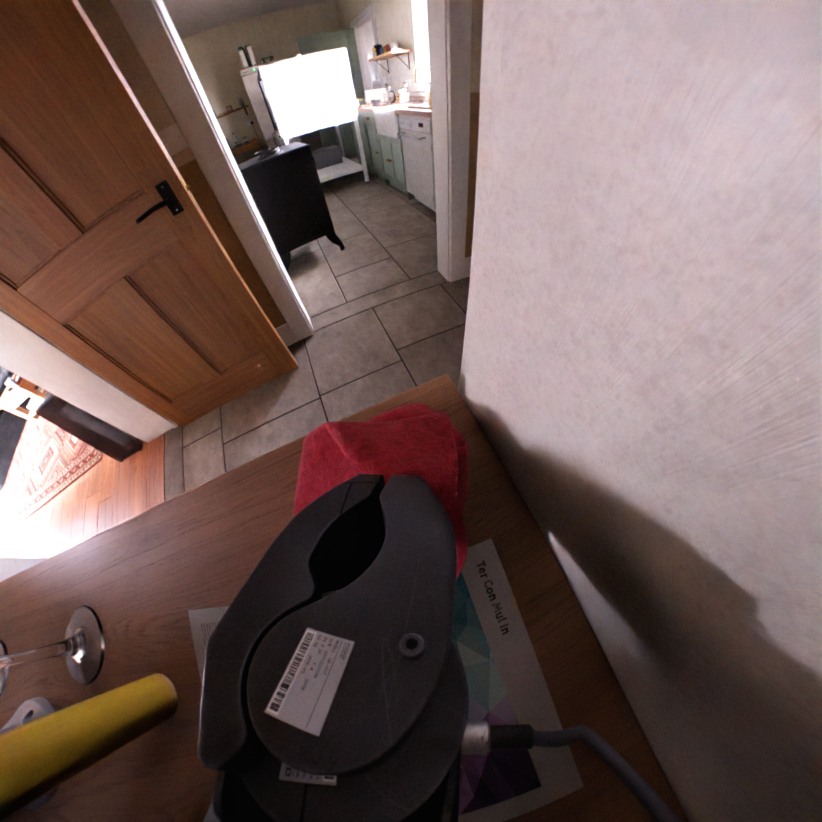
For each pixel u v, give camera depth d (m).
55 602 0.152
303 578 0.070
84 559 0.178
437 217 1.341
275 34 1.887
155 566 0.177
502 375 0.149
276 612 0.059
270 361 1.290
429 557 0.078
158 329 0.835
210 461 1.212
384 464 0.154
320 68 1.484
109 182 0.400
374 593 0.066
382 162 2.348
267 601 0.062
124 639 0.142
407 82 1.865
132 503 1.126
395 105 1.852
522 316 0.108
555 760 0.095
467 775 0.097
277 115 1.713
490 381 0.167
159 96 0.385
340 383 1.347
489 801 0.086
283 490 0.206
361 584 0.069
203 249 0.712
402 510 0.103
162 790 0.082
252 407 1.337
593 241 0.058
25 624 0.135
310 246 2.059
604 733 0.098
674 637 0.067
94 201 0.409
